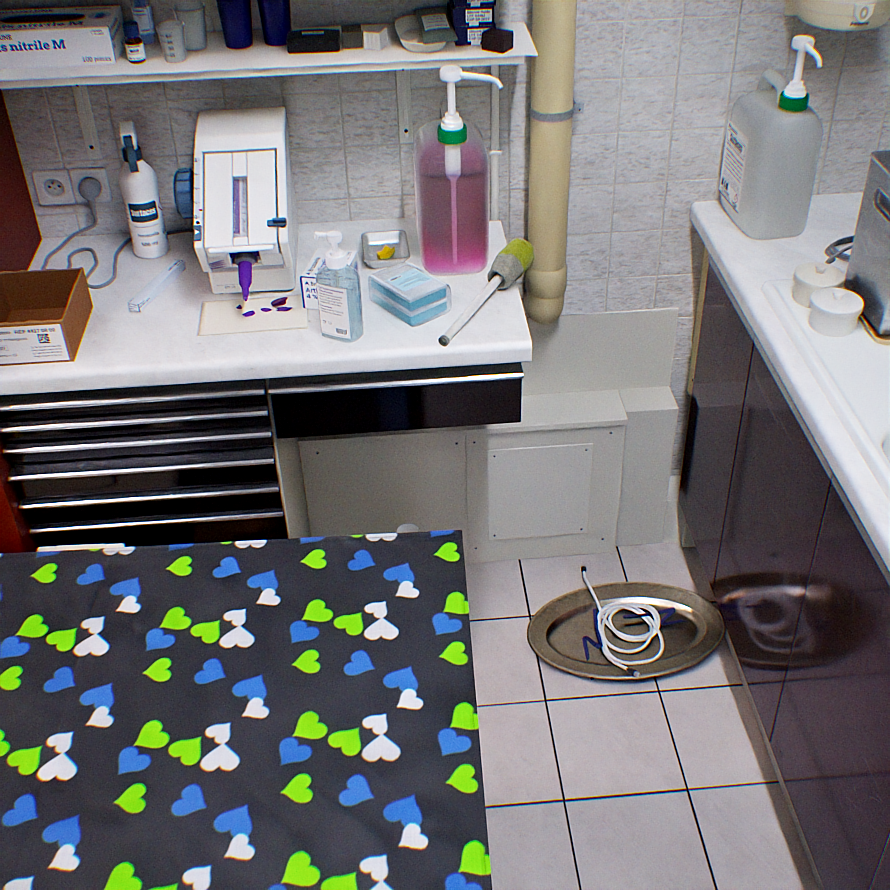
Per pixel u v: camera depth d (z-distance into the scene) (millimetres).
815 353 1806
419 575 1426
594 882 2024
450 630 1349
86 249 2166
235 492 1996
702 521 2446
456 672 1296
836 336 1847
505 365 1931
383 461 2485
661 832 2103
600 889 2013
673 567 2673
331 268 1808
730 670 2415
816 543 1782
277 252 1907
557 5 1946
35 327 1810
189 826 1140
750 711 2326
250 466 1982
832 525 1708
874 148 2260
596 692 2374
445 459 2497
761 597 2074
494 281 1982
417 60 1864
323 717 1248
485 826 1133
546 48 1994
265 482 2012
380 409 1952
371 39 1894
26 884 1091
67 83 1844
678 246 2356
